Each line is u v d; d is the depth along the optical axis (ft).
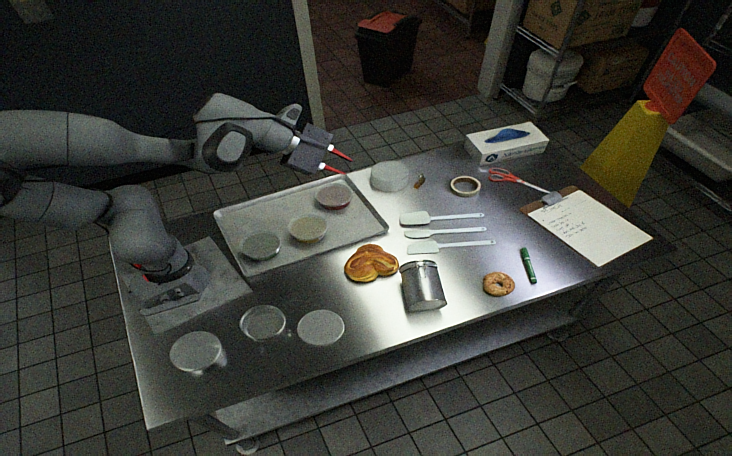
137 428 6.402
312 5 14.320
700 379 6.531
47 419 6.528
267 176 9.517
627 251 4.599
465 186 5.274
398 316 4.252
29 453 6.247
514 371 6.708
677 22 8.809
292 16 7.685
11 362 7.103
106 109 7.934
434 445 6.114
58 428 6.443
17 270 8.224
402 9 13.925
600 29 8.480
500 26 9.484
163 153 3.239
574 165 5.423
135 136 3.079
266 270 4.542
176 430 6.364
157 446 6.241
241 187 9.341
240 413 5.704
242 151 3.080
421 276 4.122
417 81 11.483
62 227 3.242
